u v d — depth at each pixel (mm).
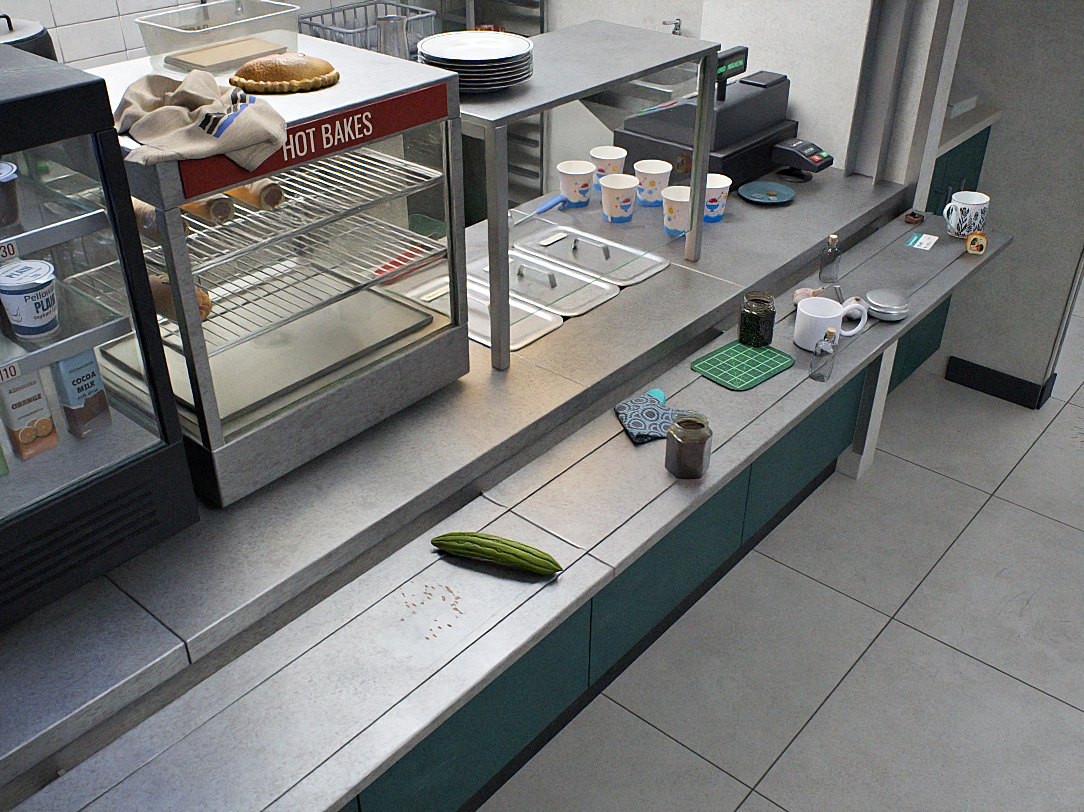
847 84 2603
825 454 2879
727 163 2493
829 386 1893
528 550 1450
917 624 2570
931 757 2233
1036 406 3401
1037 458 3172
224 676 1299
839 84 2617
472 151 3857
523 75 1701
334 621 1381
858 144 2640
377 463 1590
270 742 1213
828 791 2159
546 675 2064
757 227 2374
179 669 1281
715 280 2138
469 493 1638
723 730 2291
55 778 1205
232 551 1415
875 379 2890
